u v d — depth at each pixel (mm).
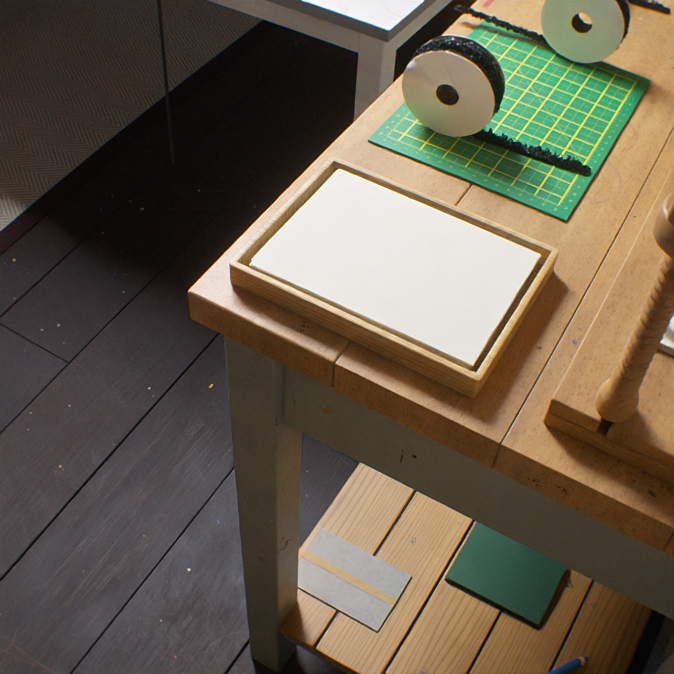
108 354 1878
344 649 1294
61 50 2585
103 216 2141
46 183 2204
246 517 1096
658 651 1433
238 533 1629
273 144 2332
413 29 1324
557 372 763
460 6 1099
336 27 1283
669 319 606
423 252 813
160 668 1462
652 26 1138
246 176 2248
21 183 2202
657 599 793
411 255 810
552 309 808
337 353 767
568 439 720
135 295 1986
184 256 2065
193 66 2541
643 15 1155
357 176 877
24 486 1670
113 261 2048
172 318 1946
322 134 2365
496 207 891
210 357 1883
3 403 1788
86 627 1501
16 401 1793
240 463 1006
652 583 781
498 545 1394
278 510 1048
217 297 802
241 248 842
